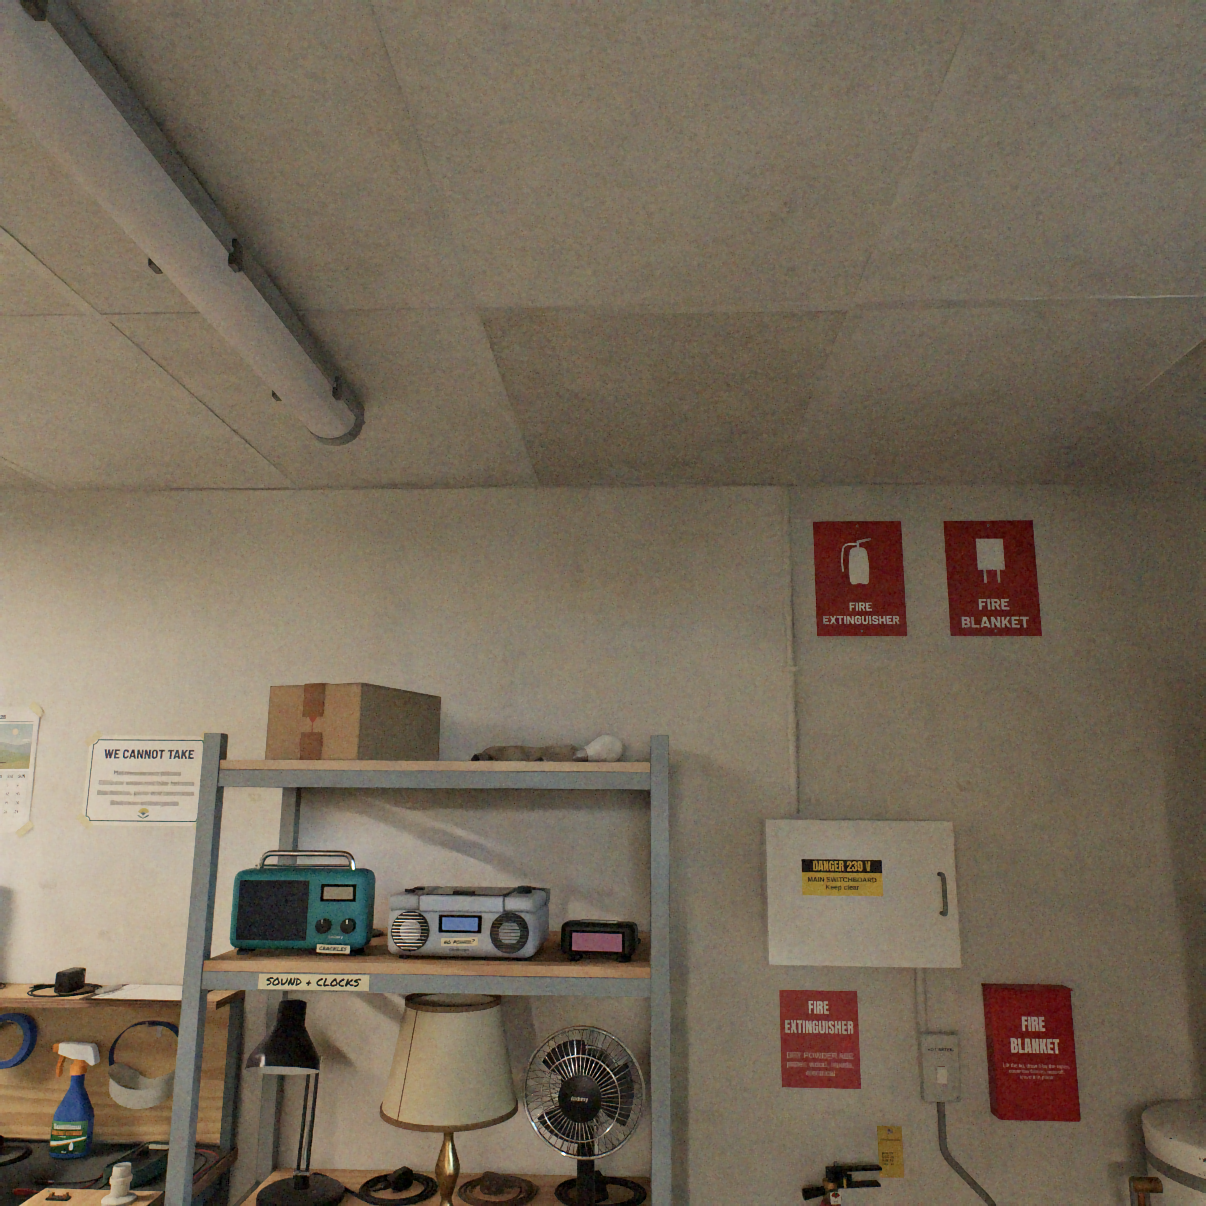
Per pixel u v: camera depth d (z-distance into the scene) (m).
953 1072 2.086
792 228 1.304
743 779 2.255
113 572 2.426
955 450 2.138
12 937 2.266
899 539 2.344
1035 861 2.190
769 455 2.179
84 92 0.964
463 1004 1.950
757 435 2.058
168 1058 2.165
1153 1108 1.999
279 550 2.416
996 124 1.099
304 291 1.479
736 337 1.617
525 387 1.823
